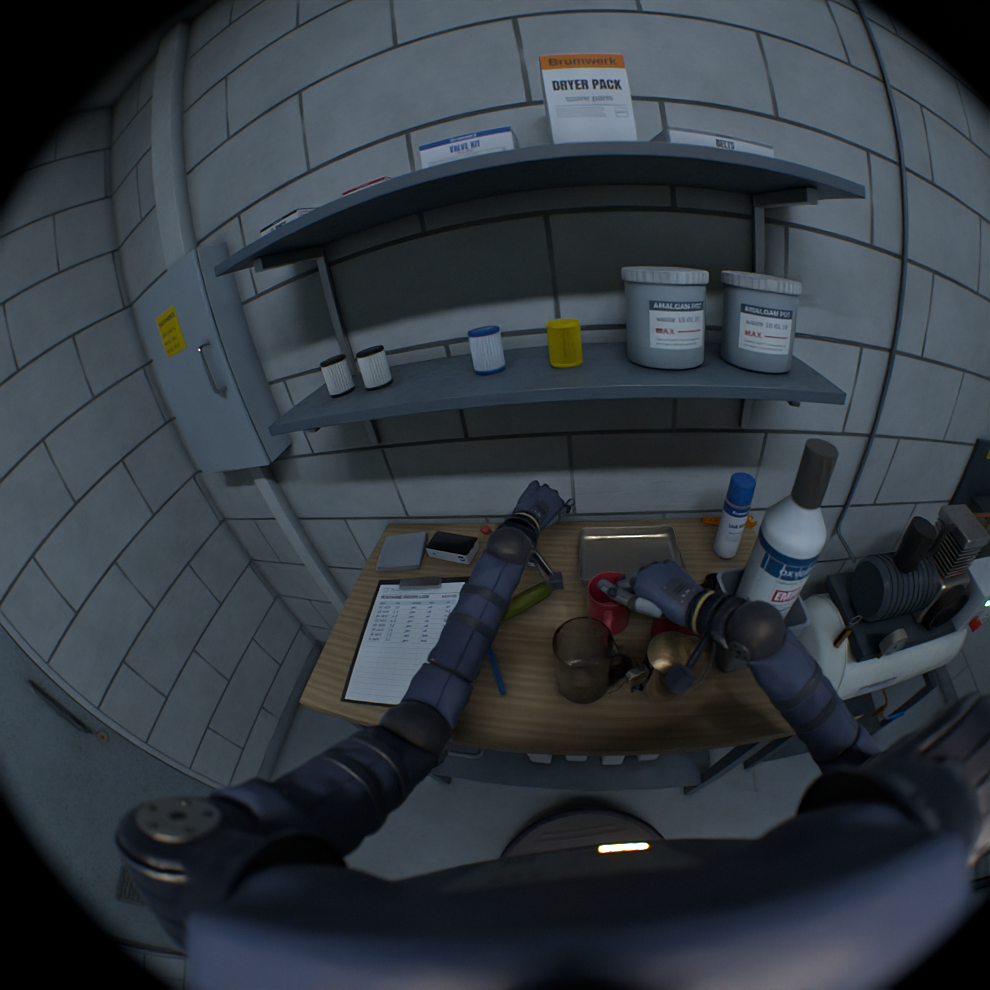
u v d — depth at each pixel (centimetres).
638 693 56.8
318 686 62.5
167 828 7.6
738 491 66.5
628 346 53.9
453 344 69.6
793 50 17.8
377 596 80.8
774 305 41.1
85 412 51.9
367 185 39.3
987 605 42.4
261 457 78.6
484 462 86.5
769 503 83.6
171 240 46.8
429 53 30.5
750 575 49.2
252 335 69.5
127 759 48.2
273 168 43.9
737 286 43.2
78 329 42.4
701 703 52.9
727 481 81.5
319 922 5.4
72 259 30.2
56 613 39.0
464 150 34.8
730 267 53.0
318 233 43.5
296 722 134.5
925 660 58.0
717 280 55.1
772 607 35.0
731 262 52.4
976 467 59.6
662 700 53.2
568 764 98.9
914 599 53.3
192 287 50.6
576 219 52.4
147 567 77.3
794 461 75.2
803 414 67.8
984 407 49.7
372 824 22.1
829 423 67.6
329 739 128.9
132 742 53.9
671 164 31.5
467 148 34.6
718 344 61.5
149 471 79.7
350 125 40.1
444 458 87.0
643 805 100.0
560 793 108.7
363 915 6.7
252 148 39.4
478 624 48.3
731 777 100.3
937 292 39.8
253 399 73.3
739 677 54.9
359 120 39.6
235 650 112.0
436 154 35.2
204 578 102.4
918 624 57.3
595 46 28.8
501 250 57.3
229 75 22.6
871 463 71.0
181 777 66.8
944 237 30.6
